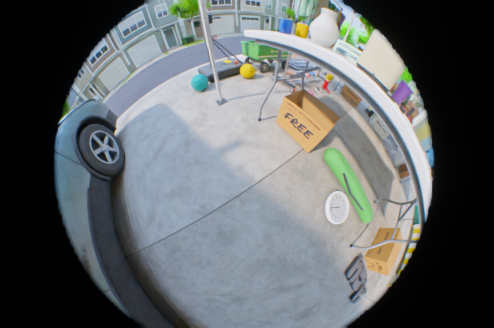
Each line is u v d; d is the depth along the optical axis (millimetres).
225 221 676
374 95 128
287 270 522
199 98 1152
